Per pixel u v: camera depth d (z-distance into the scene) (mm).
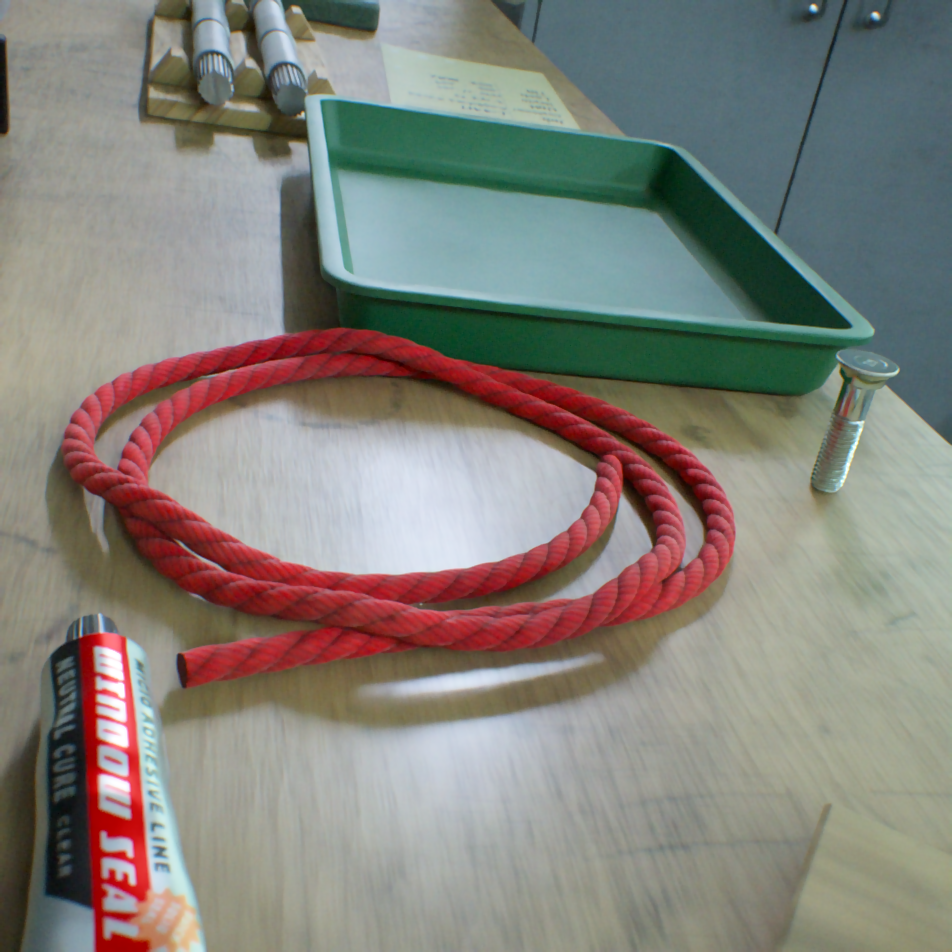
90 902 237
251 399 467
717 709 348
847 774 333
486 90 1015
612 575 400
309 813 288
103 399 427
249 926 259
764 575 416
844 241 2050
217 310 535
